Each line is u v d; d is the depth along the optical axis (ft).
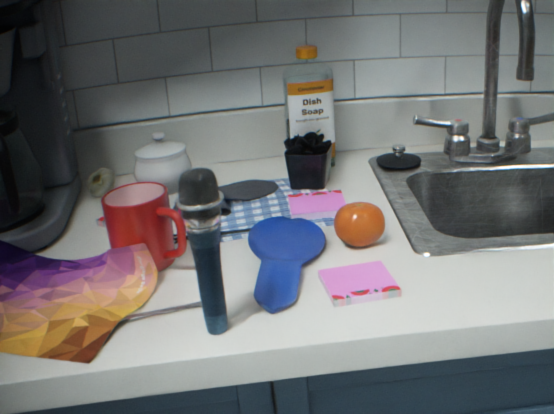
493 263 3.100
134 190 3.032
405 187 3.723
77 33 3.517
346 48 3.897
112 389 2.560
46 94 3.266
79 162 3.874
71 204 3.537
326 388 2.862
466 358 2.911
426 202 3.993
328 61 3.922
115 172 3.960
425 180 3.926
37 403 2.524
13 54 3.107
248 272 3.038
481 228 4.144
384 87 4.075
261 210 3.524
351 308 2.811
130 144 3.886
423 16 3.866
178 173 3.632
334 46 3.877
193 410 2.827
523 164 4.014
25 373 2.493
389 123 4.136
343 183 3.788
